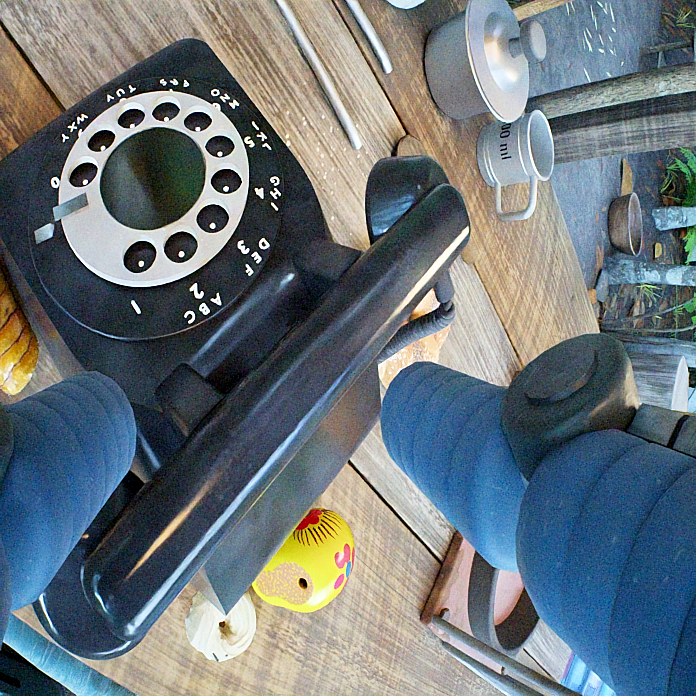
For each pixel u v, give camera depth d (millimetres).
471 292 443
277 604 287
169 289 174
